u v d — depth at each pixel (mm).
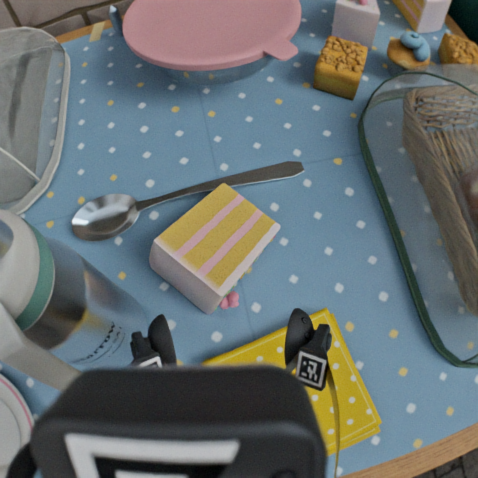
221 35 398
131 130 469
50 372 192
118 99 491
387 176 386
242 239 375
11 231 178
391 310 368
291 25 398
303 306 377
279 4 417
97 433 55
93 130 475
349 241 398
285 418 56
